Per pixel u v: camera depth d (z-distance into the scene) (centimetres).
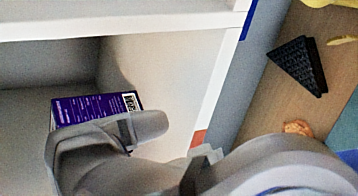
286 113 77.4
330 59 67.7
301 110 74.0
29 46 54.5
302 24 72.9
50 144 20.9
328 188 12.2
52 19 24.0
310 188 12.2
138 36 46.6
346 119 61.1
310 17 71.1
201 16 29.5
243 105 86.2
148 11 27.7
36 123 53.1
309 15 71.3
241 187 12.3
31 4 24.6
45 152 21.9
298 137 15.3
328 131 68.5
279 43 78.3
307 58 68.3
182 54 37.7
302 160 12.4
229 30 31.6
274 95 80.2
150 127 29.9
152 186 13.0
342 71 65.5
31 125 52.5
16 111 53.5
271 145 14.0
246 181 12.3
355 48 63.1
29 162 47.5
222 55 32.8
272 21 75.5
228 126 88.1
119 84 53.4
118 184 13.3
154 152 44.9
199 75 35.3
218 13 30.1
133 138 29.1
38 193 44.2
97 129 22.1
